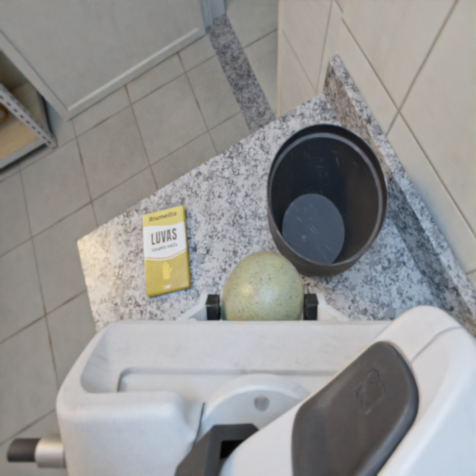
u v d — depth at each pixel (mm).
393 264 504
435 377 54
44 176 1663
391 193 493
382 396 60
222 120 1637
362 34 454
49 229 1579
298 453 66
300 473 62
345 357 153
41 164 1685
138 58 1700
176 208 550
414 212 452
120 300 535
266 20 1777
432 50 348
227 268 530
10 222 1613
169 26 1657
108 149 1665
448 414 50
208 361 155
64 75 1556
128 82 1765
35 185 1655
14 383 1400
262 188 560
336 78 529
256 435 79
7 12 1259
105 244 564
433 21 334
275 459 70
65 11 1356
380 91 461
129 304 531
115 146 1665
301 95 777
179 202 570
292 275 212
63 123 1740
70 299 1473
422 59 366
